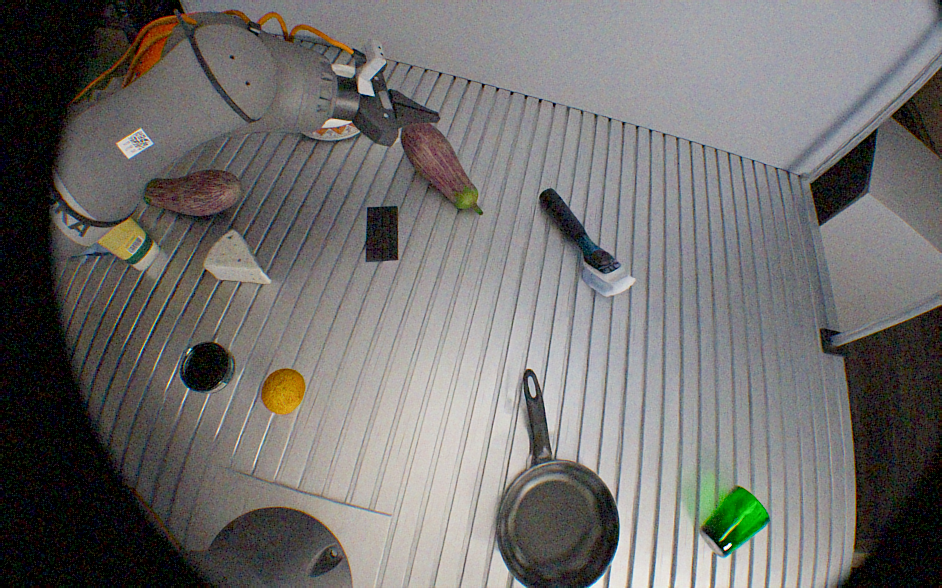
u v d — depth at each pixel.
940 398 1.728
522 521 0.644
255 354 0.695
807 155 1.108
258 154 0.889
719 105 1.033
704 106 1.046
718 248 0.989
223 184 0.736
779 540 0.687
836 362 0.894
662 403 0.792
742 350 0.869
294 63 0.427
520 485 0.659
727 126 1.085
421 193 0.915
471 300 0.817
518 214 0.934
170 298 0.714
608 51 0.966
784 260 1.010
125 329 0.662
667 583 0.630
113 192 0.336
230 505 0.568
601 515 0.660
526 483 0.667
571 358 0.797
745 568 0.656
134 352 0.648
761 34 0.849
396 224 0.860
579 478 0.683
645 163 1.081
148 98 0.316
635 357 0.820
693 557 0.666
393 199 0.895
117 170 0.326
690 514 0.692
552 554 0.626
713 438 0.766
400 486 0.643
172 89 0.324
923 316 1.957
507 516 0.636
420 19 0.979
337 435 0.660
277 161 0.889
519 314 0.821
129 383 0.627
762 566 0.660
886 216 1.027
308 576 0.468
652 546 0.667
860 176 1.120
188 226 0.780
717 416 0.794
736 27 0.849
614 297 0.876
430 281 0.821
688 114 1.078
